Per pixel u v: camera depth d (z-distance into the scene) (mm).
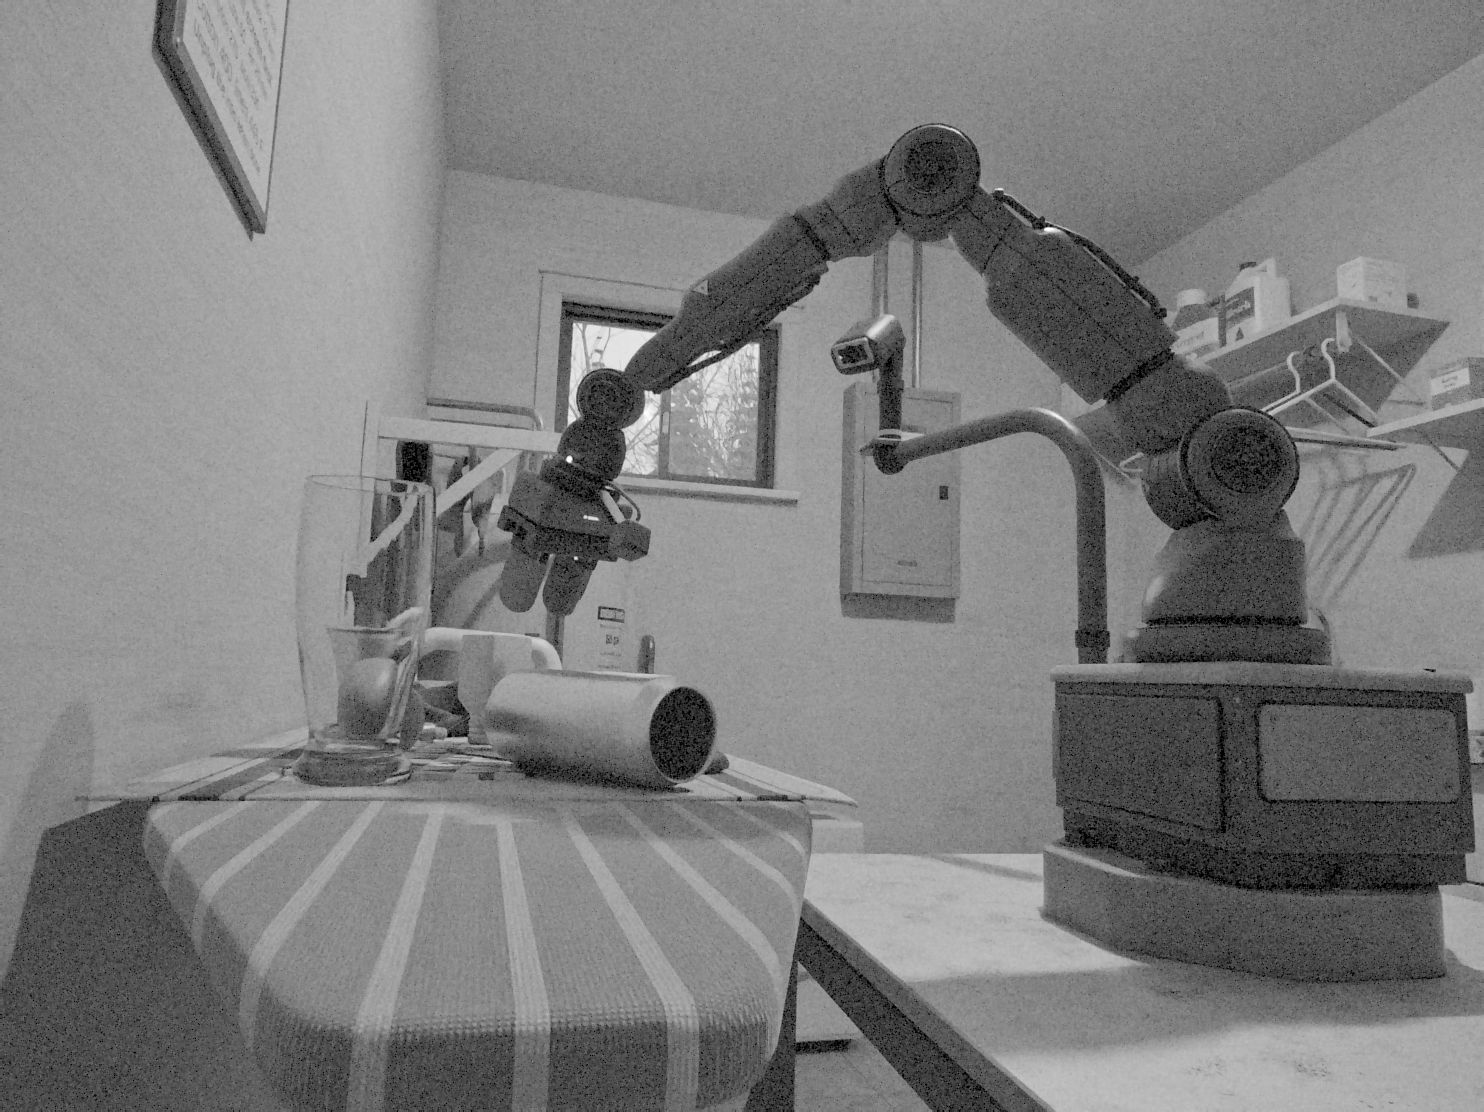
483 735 818
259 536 822
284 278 849
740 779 635
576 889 300
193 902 292
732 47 2227
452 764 640
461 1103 179
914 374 3077
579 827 422
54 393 425
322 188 992
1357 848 555
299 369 939
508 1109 182
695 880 319
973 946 573
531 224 2851
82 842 489
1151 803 614
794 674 2901
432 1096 178
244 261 717
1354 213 2458
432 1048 180
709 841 397
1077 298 675
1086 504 885
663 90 2398
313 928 245
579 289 2850
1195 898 556
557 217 2874
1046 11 2074
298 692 1048
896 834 2927
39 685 430
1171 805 594
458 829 406
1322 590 2477
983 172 2728
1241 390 2719
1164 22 2096
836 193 720
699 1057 192
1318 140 2517
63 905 471
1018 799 3047
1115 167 2679
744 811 493
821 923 642
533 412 2375
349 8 1075
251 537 794
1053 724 730
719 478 2975
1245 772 546
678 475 2942
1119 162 2653
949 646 3046
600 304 2916
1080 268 675
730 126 2544
